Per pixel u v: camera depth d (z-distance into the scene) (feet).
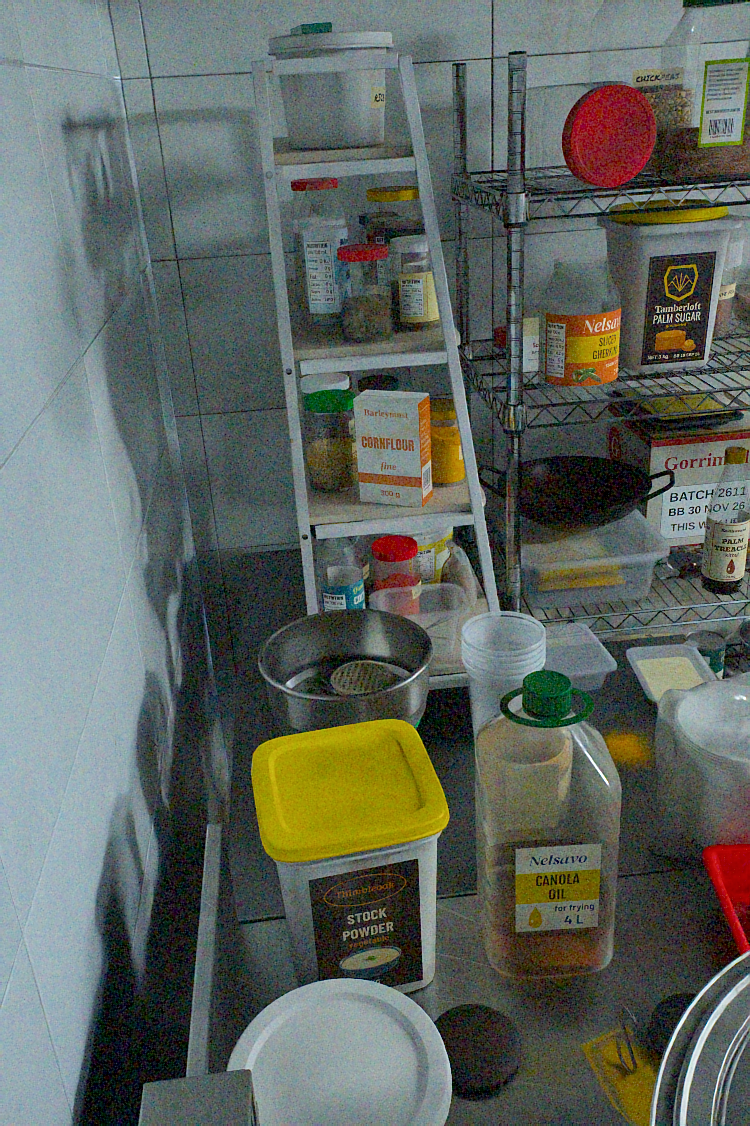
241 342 6.247
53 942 2.665
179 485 6.325
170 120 5.667
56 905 2.722
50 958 2.626
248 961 3.568
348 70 3.601
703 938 3.554
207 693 6.767
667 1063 2.060
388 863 3.105
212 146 5.747
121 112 5.449
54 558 3.046
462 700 5.010
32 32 3.497
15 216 3.004
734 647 7.676
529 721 3.111
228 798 7.477
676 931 3.588
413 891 3.181
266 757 3.383
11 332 2.825
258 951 3.607
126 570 4.199
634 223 5.097
